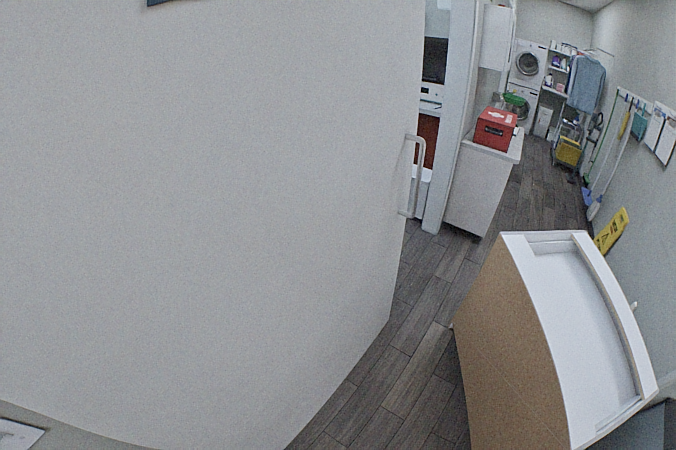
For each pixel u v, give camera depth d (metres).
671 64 0.454
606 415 0.342
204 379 0.331
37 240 0.094
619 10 0.985
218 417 0.392
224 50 0.193
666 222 0.661
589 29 2.173
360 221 0.595
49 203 0.102
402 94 0.524
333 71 0.328
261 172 0.303
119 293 0.185
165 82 0.162
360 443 0.926
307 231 0.435
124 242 0.181
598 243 1.503
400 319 1.456
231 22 0.182
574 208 2.204
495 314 0.840
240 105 0.239
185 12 0.141
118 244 0.175
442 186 1.692
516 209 2.212
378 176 0.582
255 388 0.479
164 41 0.141
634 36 0.855
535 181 2.610
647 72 0.799
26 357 0.069
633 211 1.103
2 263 0.057
